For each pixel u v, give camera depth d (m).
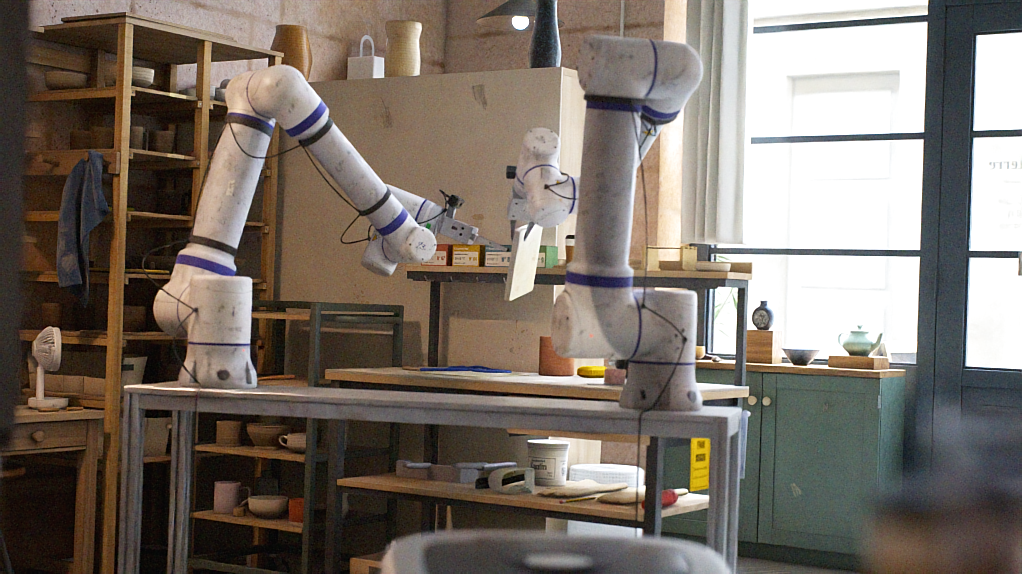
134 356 5.394
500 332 5.163
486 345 5.192
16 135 1.618
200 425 5.878
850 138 6.661
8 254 1.614
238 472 5.770
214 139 5.873
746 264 4.649
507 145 5.165
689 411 3.735
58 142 5.513
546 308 5.069
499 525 5.147
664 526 6.700
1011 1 6.301
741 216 6.737
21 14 1.620
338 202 5.545
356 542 5.466
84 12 5.594
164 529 5.965
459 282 5.256
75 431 4.873
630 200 3.688
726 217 6.649
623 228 3.683
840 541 6.275
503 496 4.505
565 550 2.078
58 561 4.987
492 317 5.181
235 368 4.004
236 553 5.373
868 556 6.261
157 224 5.382
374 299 5.448
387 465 5.401
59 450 4.825
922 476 6.448
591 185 3.665
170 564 4.226
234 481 5.239
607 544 2.128
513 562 2.019
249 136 4.235
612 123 3.633
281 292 5.678
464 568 1.999
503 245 4.976
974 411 6.355
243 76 4.281
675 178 6.928
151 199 5.887
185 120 5.810
